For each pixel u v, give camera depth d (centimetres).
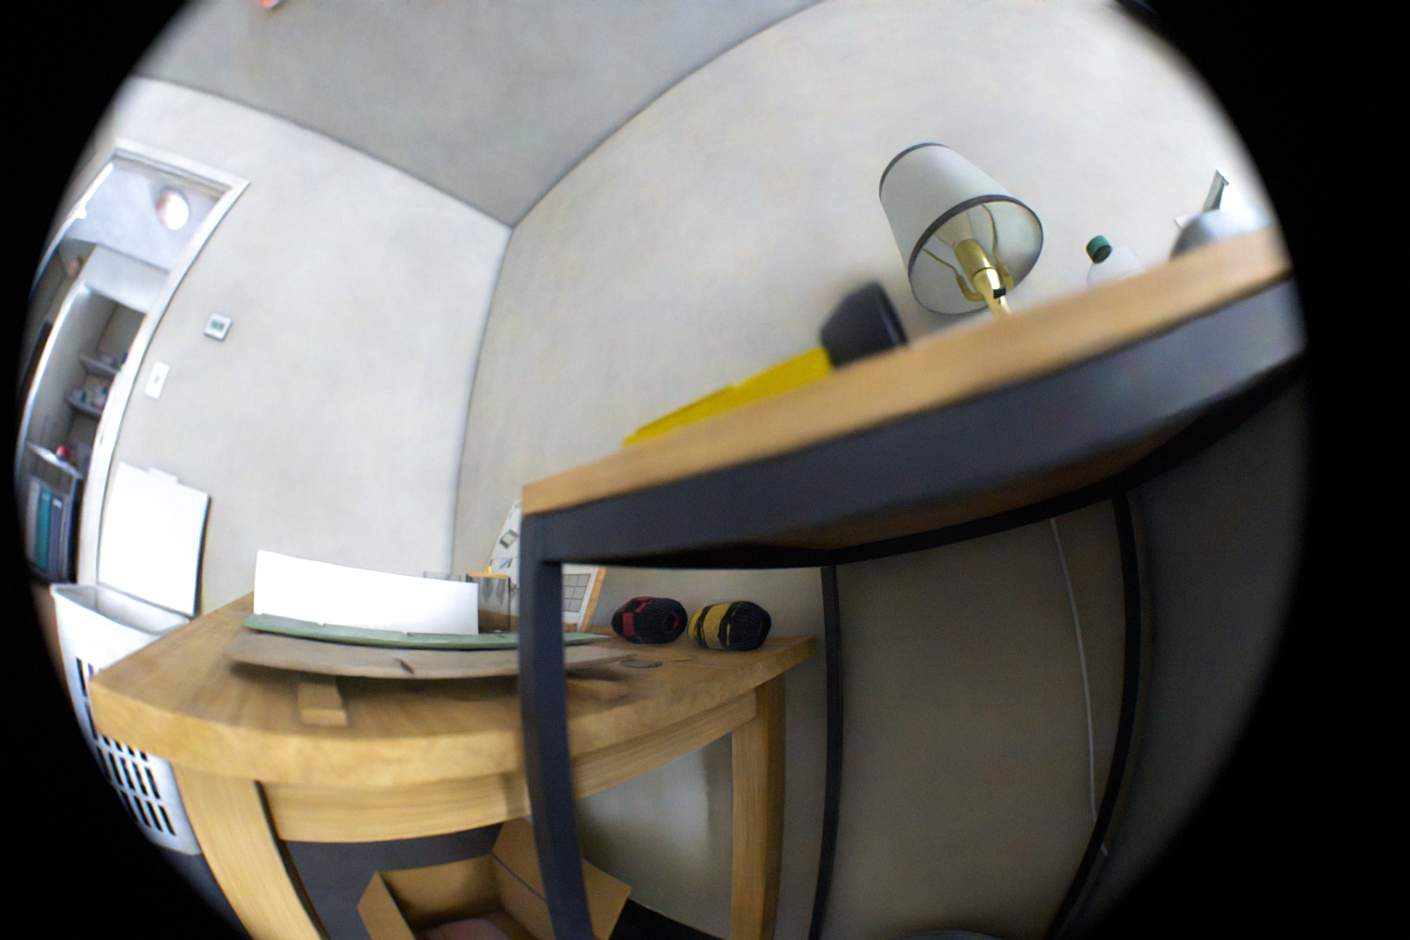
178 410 56.4
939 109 45.3
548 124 129.8
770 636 48.7
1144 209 19.7
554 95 116.9
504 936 29.6
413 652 21.2
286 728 7.8
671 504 12.0
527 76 106.3
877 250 51.3
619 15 86.1
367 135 109.8
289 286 92.6
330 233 106.3
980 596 33.0
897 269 48.6
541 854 11.1
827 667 39.8
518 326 132.0
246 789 5.4
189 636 10.5
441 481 130.3
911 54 49.9
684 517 11.6
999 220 32.8
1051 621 26.2
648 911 40.7
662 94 120.5
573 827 12.1
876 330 10.6
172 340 54.2
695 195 84.8
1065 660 23.4
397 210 132.1
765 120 75.9
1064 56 22.8
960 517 29.5
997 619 30.8
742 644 38.5
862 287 11.7
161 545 42.7
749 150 76.6
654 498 12.6
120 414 35.8
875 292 10.9
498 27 82.7
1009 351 6.4
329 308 105.6
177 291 54.2
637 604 49.0
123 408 37.0
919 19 48.3
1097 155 24.3
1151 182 17.3
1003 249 34.2
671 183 93.4
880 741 34.5
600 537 13.8
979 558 34.3
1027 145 33.7
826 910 25.8
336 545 94.6
